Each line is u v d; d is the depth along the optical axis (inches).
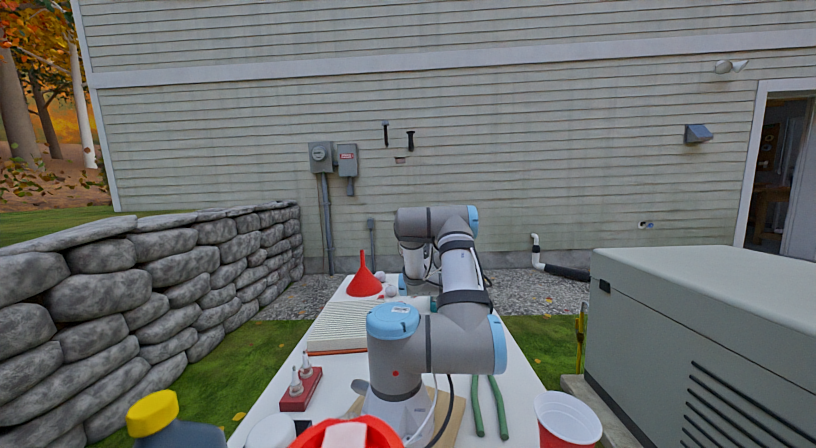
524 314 89.70
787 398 24.97
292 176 131.96
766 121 203.90
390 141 127.68
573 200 128.80
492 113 123.85
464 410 19.30
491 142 125.90
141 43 124.95
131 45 125.22
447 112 124.60
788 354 24.69
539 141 125.25
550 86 121.22
